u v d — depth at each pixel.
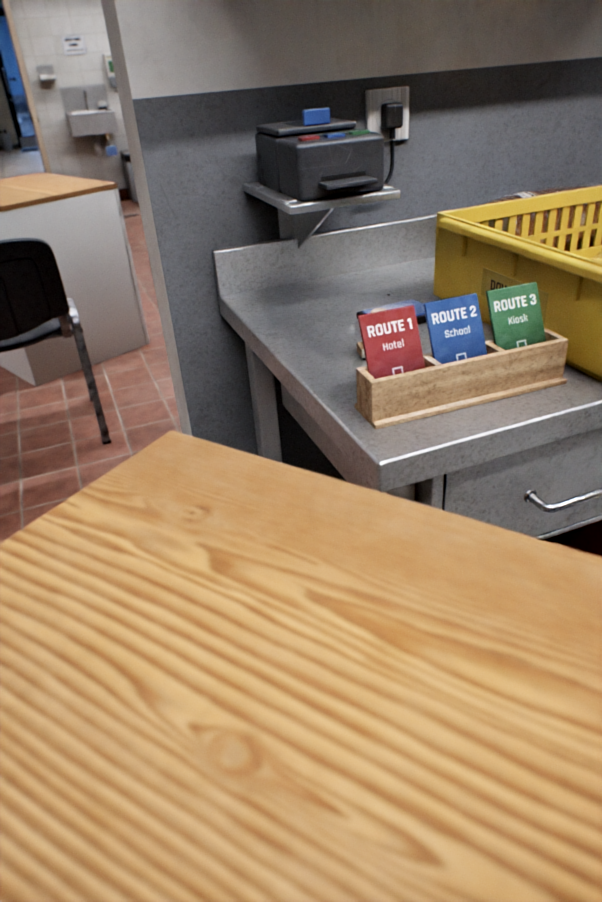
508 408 0.762
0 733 0.311
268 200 1.014
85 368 2.432
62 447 2.541
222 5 0.990
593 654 0.328
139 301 3.273
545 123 1.285
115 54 1.048
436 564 0.391
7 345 2.259
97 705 0.321
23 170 9.585
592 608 0.353
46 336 2.302
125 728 0.309
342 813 0.268
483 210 1.043
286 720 0.307
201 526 0.437
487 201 1.319
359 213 1.229
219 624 0.361
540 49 1.210
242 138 1.090
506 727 0.296
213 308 1.210
